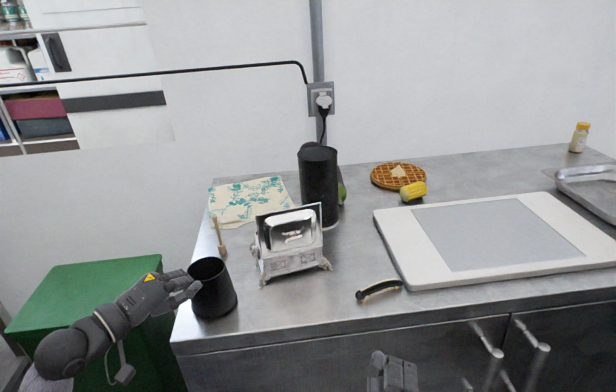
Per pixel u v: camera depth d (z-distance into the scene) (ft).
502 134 4.719
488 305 2.406
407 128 4.525
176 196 4.629
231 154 4.429
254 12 3.711
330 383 2.628
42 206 4.508
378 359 1.519
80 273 4.270
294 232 2.456
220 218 3.403
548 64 4.331
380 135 4.514
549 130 4.758
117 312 1.894
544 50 4.246
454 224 3.046
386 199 3.593
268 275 2.638
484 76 4.330
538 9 4.021
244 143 4.380
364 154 4.604
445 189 3.693
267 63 3.765
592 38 4.241
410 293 2.494
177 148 4.324
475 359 2.673
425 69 4.202
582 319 2.581
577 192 3.243
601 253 2.629
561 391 3.004
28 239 4.686
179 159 4.392
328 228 3.210
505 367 2.760
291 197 3.742
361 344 2.459
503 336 2.611
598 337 2.702
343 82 4.135
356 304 2.438
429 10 3.899
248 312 2.434
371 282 2.608
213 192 3.823
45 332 3.614
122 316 1.905
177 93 4.023
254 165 4.530
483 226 2.997
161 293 1.998
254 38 3.829
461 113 4.520
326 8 3.751
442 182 3.823
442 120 4.535
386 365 1.555
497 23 4.057
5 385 4.665
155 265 4.306
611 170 3.671
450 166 4.136
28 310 3.800
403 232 2.993
